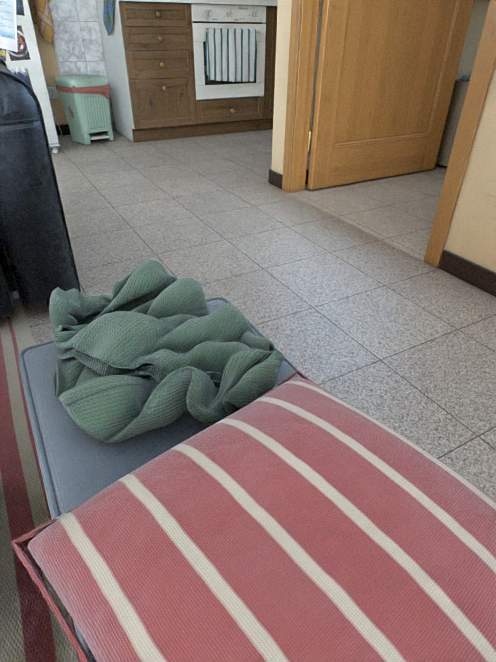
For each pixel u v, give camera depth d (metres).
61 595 0.288
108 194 2.349
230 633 0.232
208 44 3.163
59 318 0.538
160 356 0.466
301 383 0.425
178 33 3.096
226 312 0.525
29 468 0.900
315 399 0.386
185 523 0.281
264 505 0.286
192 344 0.505
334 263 1.702
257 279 1.588
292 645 0.226
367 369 1.180
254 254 1.760
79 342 0.470
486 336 1.313
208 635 0.233
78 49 3.328
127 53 3.004
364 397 1.091
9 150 1.062
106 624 0.253
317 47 2.182
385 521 0.279
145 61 3.086
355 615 0.237
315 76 2.253
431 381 1.143
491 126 1.372
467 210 1.521
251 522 0.277
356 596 0.244
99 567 0.272
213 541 0.270
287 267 1.669
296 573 0.253
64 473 0.427
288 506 0.285
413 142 2.623
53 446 0.454
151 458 0.447
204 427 0.478
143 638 0.239
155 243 1.836
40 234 1.192
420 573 0.257
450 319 1.387
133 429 0.428
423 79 2.442
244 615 0.237
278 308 1.428
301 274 1.624
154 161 2.919
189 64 3.229
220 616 0.238
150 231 1.940
